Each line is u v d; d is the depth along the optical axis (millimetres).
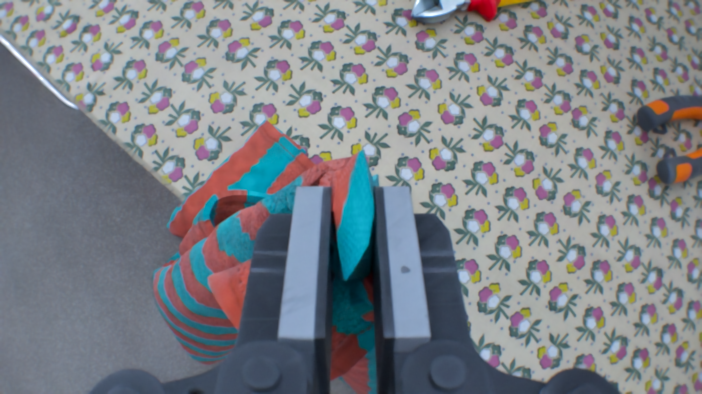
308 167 311
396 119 333
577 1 368
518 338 312
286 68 335
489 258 320
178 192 313
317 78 335
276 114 328
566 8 365
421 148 331
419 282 76
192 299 222
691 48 373
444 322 75
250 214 150
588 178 337
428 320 71
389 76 339
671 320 322
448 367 62
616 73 357
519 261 321
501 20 356
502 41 352
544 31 358
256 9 342
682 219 338
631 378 311
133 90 324
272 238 90
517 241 324
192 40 334
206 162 318
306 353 71
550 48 355
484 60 348
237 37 337
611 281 324
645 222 334
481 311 313
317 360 73
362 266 94
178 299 245
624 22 369
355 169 96
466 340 72
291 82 333
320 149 326
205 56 332
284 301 74
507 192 330
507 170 333
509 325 313
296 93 332
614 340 316
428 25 350
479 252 320
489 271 319
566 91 349
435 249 87
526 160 335
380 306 77
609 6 371
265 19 341
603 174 339
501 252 322
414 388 61
